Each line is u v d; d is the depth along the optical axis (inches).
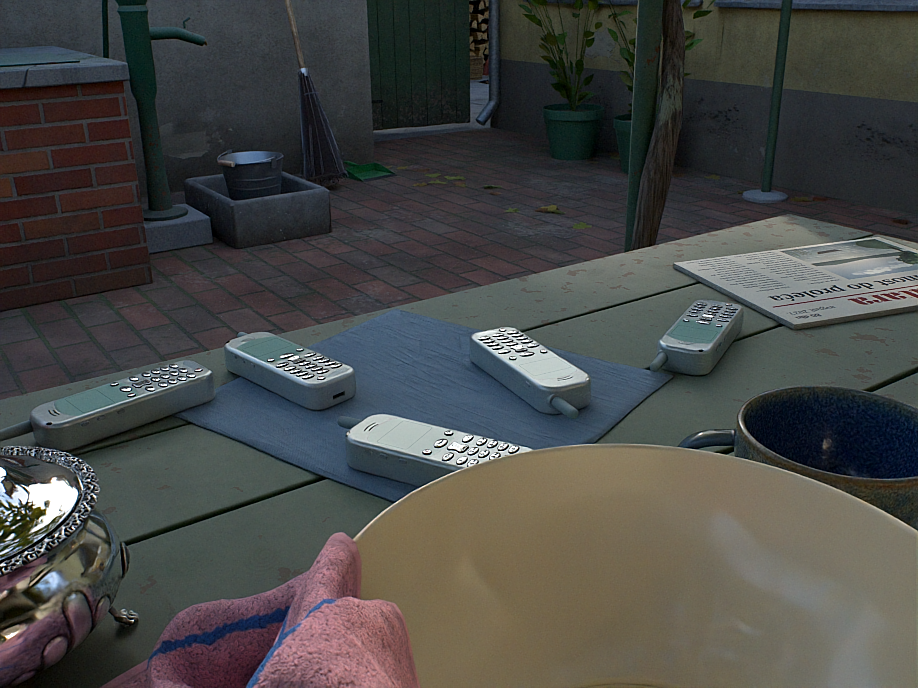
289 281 134.09
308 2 195.32
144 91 144.15
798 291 36.53
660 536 17.15
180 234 150.04
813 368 30.03
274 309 122.85
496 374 29.11
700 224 161.05
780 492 16.24
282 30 193.93
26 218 121.69
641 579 17.01
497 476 16.75
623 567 17.11
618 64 218.73
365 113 211.03
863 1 164.58
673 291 37.48
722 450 25.08
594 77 226.50
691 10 197.21
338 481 23.66
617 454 17.17
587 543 17.21
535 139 246.31
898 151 165.71
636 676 16.15
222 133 193.28
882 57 164.27
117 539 17.90
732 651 16.02
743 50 188.47
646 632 16.59
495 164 214.62
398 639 13.21
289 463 24.65
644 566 17.08
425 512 15.88
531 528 17.06
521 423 26.49
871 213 166.61
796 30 177.35
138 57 142.16
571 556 17.13
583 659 16.32
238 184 156.68
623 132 198.06
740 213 167.96
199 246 152.33
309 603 12.65
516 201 179.34
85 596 16.19
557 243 150.99
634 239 72.47
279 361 28.70
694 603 16.65
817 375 29.51
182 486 23.61
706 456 16.83
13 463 17.10
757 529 16.50
